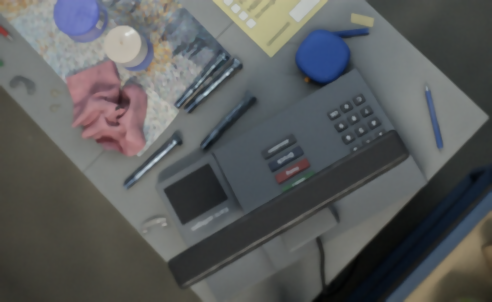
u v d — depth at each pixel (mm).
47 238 2794
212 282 1755
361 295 2475
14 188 2829
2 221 2816
